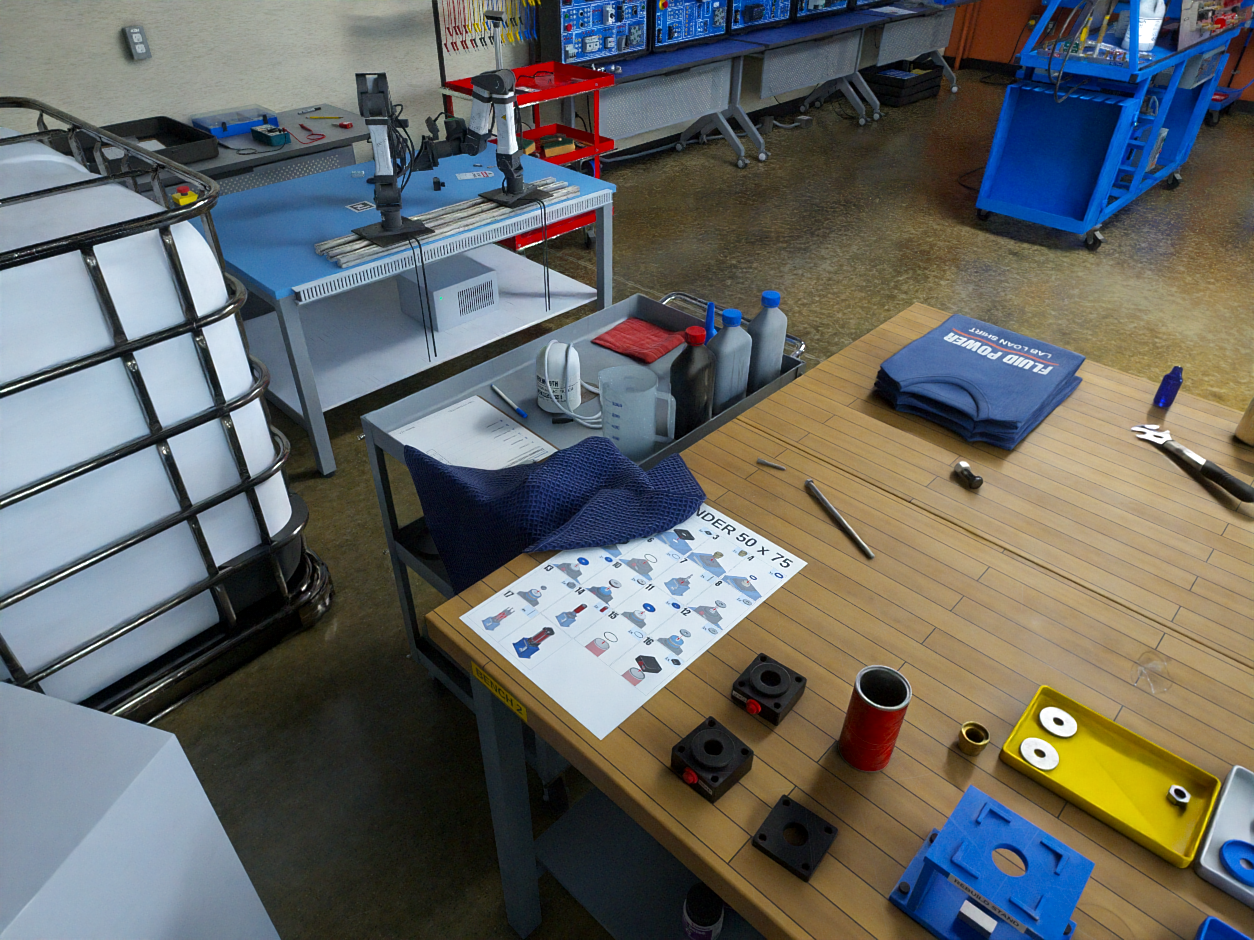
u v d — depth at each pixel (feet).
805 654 3.607
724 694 3.432
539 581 3.948
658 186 17.639
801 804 3.040
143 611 6.359
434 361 10.017
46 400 5.241
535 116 14.559
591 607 3.816
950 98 24.129
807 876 2.787
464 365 11.493
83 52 10.801
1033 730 3.293
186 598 6.460
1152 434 4.961
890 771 3.152
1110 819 2.957
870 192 17.445
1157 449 4.869
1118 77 13.080
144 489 5.966
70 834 3.078
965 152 19.818
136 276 5.370
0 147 6.658
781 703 3.295
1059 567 4.059
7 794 3.205
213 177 10.784
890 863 2.866
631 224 15.847
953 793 3.081
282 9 12.311
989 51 26.750
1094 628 3.741
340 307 11.164
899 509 4.405
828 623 3.752
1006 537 4.233
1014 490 4.545
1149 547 4.181
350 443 9.973
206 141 10.605
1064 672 3.539
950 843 2.565
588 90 13.237
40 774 3.274
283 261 8.553
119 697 6.495
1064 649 3.641
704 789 3.035
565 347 5.594
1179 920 2.721
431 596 7.953
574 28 14.859
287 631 7.502
